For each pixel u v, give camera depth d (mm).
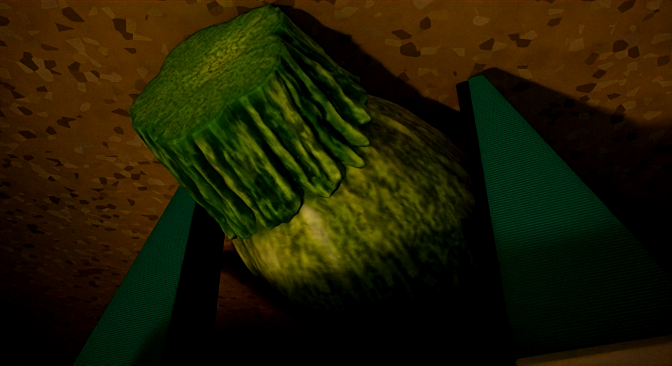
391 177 92
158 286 100
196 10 98
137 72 110
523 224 81
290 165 88
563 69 107
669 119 118
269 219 91
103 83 113
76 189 143
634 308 69
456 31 100
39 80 112
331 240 92
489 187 86
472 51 104
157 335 94
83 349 98
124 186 141
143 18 100
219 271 107
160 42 104
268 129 85
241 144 85
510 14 97
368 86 112
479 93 98
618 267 72
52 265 177
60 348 239
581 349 67
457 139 124
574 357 66
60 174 138
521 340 72
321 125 89
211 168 87
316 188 89
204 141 83
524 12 97
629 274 71
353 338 101
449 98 114
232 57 91
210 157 85
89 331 222
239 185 88
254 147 85
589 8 96
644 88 111
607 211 77
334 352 236
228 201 91
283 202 89
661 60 105
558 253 76
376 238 92
